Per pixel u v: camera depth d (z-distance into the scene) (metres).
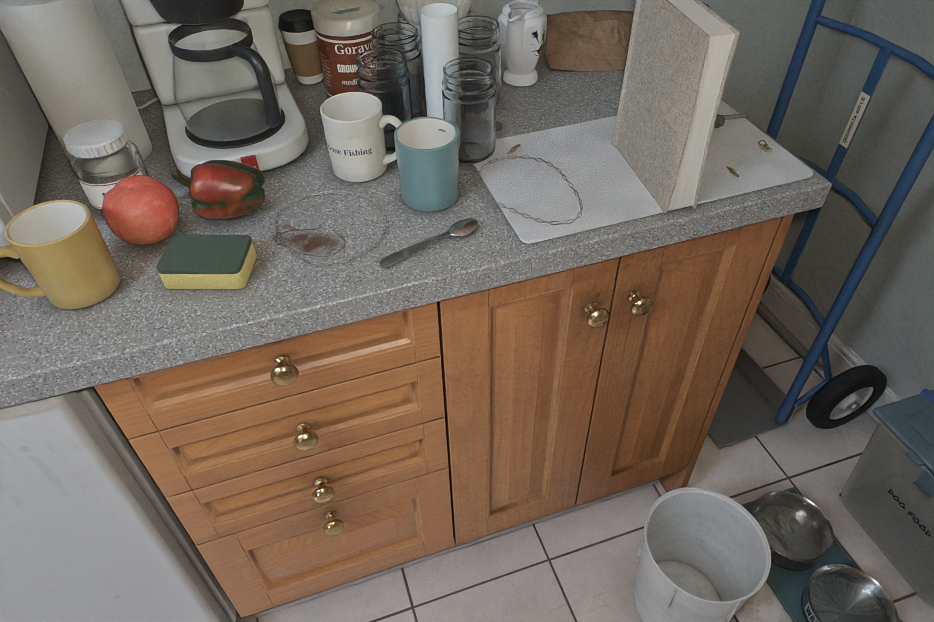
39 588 0.989
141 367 0.744
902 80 1.463
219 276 0.774
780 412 1.709
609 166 0.955
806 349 1.920
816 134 1.720
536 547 1.515
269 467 1.002
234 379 0.868
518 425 1.145
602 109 1.078
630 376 1.155
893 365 1.665
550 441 1.219
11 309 0.772
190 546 1.165
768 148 0.971
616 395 1.181
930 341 1.550
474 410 1.072
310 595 1.436
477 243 0.844
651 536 1.375
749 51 1.510
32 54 0.842
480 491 1.250
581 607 1.421
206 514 1.025
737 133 1.011
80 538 0.945
